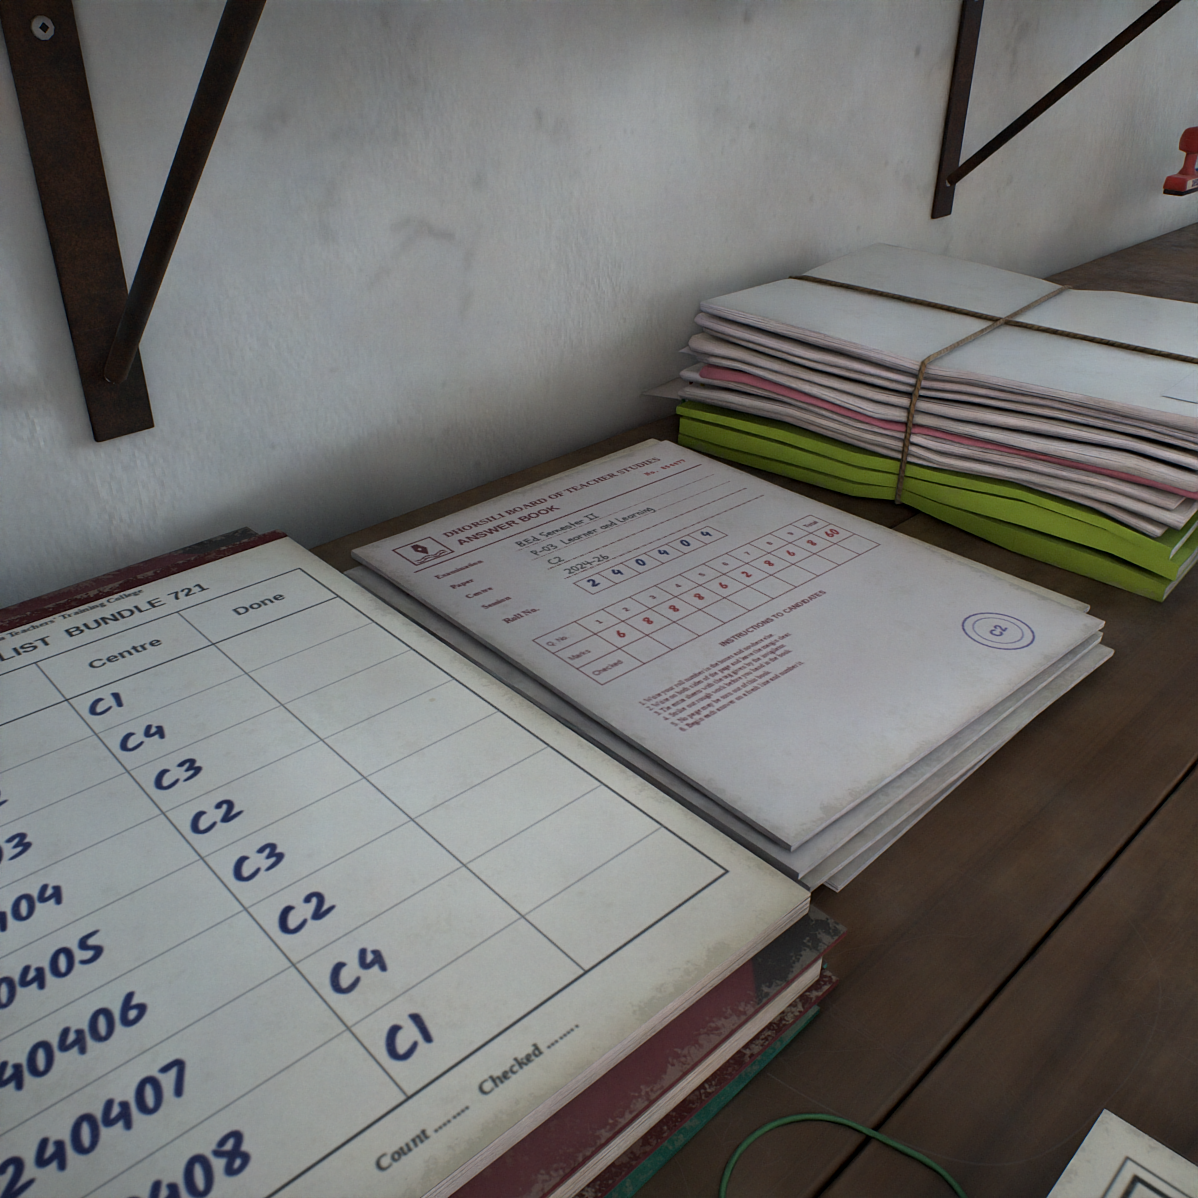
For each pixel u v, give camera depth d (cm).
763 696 43.8
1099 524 56.1
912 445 62.0
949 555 54.7
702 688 44.2
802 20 74.3
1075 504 57.4
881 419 62.5
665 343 76.6
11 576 50.6
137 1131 24.4
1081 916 37.0
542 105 61.9
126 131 47.0
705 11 67.9
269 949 28.9
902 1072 31.8
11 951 28.7
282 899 30.5
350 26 52.3
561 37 61.1
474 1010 27.4
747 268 79.9
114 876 31.1
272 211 53.0
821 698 43.7
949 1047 33.1
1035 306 70.1
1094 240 120.1
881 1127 30.4
